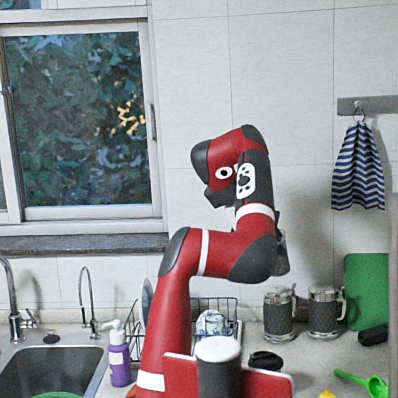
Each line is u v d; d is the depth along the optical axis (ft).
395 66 7.110
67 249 7.928
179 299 5.069
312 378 6.834
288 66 7.213
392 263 3.813
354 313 7.655
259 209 5.457
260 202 5.511
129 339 7.693
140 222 8.273
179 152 7.581
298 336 7.618
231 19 7.143
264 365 6.352
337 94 7.241
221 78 7.315
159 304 5.087
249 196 5.545
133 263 7.999
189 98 7.408
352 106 7.212
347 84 7.203
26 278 8.188
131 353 7.448
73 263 8.075
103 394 6.779
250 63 7.243
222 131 7.469
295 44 7.147
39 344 7.777
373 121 7.280
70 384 7.795
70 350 7.705
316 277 7.816
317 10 7.037
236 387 4.332
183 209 7.757
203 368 4.292
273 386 4.336
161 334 5.039
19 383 7.706
